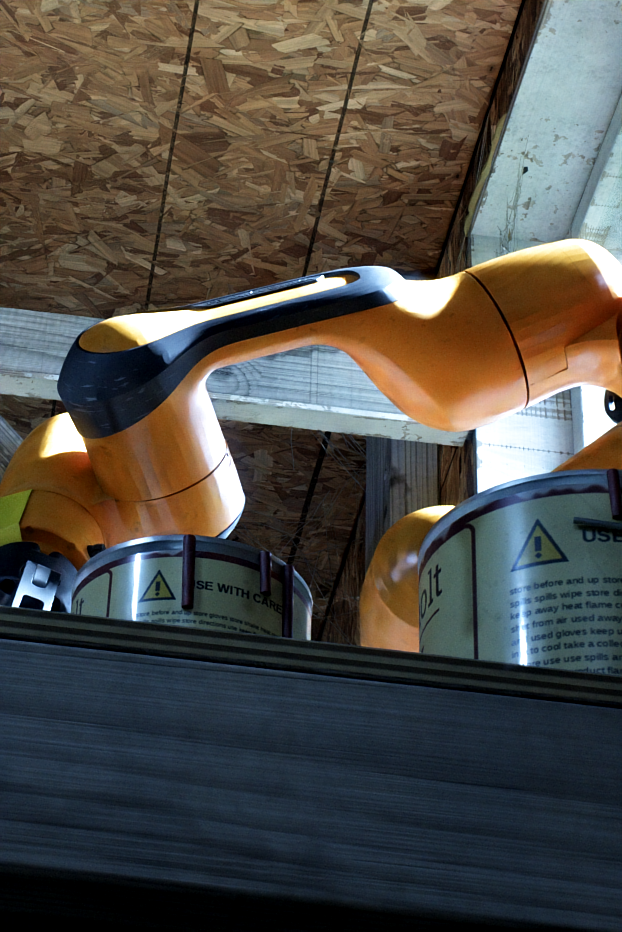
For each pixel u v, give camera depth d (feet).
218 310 5.427
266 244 10.301
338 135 9.711
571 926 2.623
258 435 11.447
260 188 10.012
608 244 9.507
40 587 4.968
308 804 2.687
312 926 2.663
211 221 10.209
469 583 3.593
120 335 5.334
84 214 10.241
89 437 5.377
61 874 2.613
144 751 2.710
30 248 10.456
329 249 10.293
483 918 2.621
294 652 2.809
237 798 2.684
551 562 3.516
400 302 5.449
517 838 2.682
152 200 10.131
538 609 3.477
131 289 10.628
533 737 2.763
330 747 2.733
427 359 5.451
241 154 9.852
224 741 2.726
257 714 2.752
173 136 9.798
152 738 2.721
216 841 2.649
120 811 2.662
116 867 2.620
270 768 2.710
